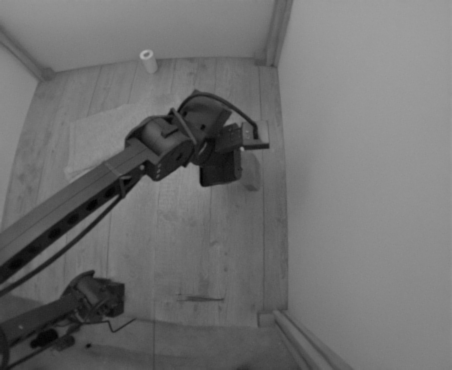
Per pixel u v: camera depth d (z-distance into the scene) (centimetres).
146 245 67.0
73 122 76.8
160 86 80.1
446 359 13.2
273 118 76.4
